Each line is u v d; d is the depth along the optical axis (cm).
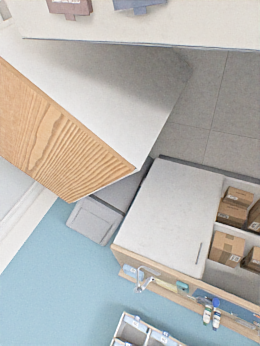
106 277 163.5
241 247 127.4
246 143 135.6
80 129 66.5
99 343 137.9
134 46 92.9
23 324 149.5
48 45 68.7
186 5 33.6
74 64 72.1
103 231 154.5
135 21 38.6
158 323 141.2
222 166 160.3
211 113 130.1
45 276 168.9
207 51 104.5
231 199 156.0
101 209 151.9
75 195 116.2
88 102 70.7
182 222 133.5
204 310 141.7
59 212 205.9
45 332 145.1
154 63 97.1
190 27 35.7
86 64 75.0
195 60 110.2
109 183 87.0
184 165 162.5
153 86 91.7
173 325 139.6
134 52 91.6
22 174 200.0
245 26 32.4
